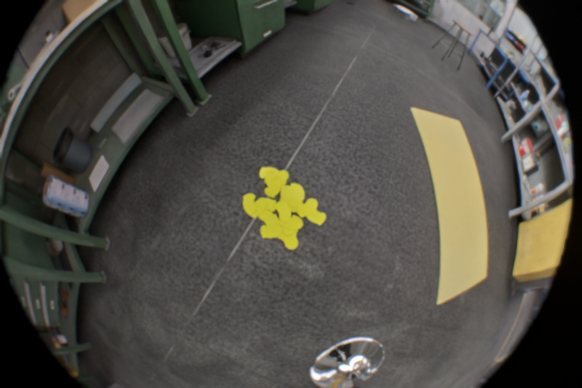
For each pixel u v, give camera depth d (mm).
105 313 503
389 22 1664
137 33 746
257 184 820
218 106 1010
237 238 732
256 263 691
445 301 524
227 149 894
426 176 805
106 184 668
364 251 690
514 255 437
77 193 528
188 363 463
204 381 415
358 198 780
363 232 722
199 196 805
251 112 979
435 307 524
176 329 548
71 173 691
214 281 659
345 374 399
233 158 874
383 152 865
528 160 485
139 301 586
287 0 1356
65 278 300
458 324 422
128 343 445
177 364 448
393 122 940
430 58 1323
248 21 897
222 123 959
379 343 493
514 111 870
